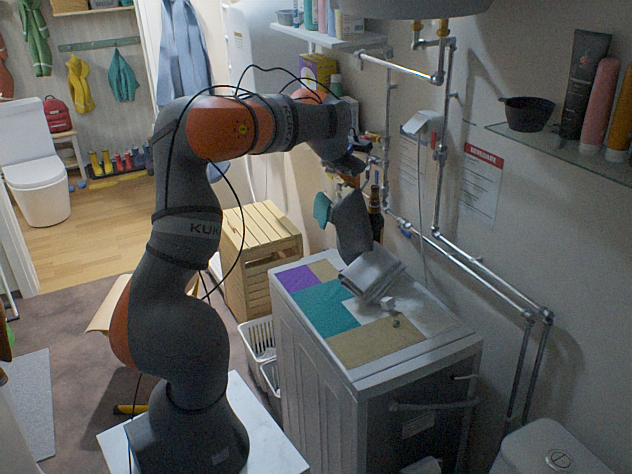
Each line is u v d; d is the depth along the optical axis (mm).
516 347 1433
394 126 1709
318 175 2370
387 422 1394
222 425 1131
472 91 1340
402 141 1687
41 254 3530
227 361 1052
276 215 2627
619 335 1118
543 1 1083
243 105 1012
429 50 1453
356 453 1397
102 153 4649
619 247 1066
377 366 1345
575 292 1199
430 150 1565
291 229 2498
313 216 2341
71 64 4299
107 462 1212
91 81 4585
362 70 1796
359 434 1358
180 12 2684
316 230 2560
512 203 1311
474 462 1776
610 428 1203
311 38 1648
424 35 1456
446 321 1486
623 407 1155
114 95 4677
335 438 1534
